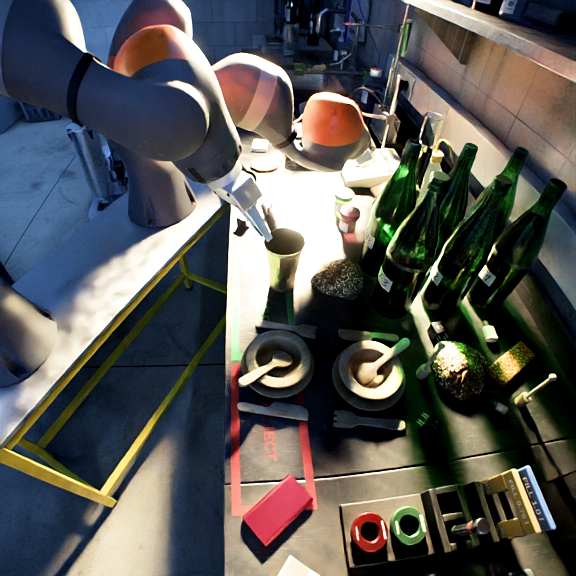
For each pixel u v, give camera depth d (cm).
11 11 28.6
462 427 55.9
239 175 51.9
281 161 111.2
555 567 41.6
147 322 160.8
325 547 43.7
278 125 64.2
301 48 229.5
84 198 244.1
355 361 61.9
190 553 109.1
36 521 110.7
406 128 132.9
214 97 40.3
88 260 99.5
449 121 96.4
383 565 42.2
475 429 55.6
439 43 105.1
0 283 67.5
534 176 70.0
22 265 196.6
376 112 127.0
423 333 68.8
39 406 71.0
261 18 320.2
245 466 50.9
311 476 50.3
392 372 59.2
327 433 54.9
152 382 152.7
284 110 62.3
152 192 103.7
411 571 41.7
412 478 50.3
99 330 83.5
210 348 166.3
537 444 53.9
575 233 56.9
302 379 58.1
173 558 107.6
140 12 47.8
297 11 273.1
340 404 58.4
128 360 159.2
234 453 52.1
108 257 100.6
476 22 53.8
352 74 148.4
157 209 107.1
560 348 64.2
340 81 171.9
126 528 112.6
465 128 88.9
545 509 36.2
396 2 133.5
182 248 106.4
